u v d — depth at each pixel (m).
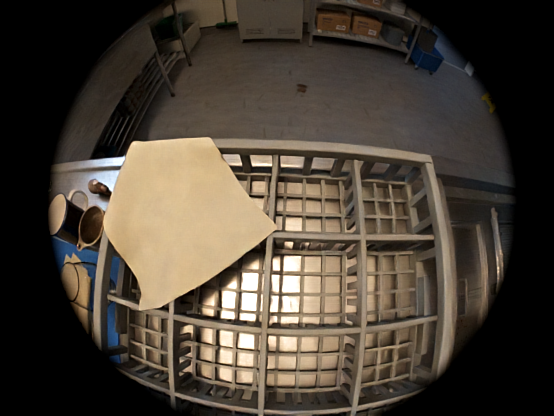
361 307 0.243
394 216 0.360
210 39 2.165
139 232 0.280
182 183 0.307
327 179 0.384
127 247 0.275
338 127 1.556
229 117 1.590
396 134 1.551
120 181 0.291
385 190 0.399
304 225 0.355
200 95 1.706
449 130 1.615
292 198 0.380
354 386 0.203
